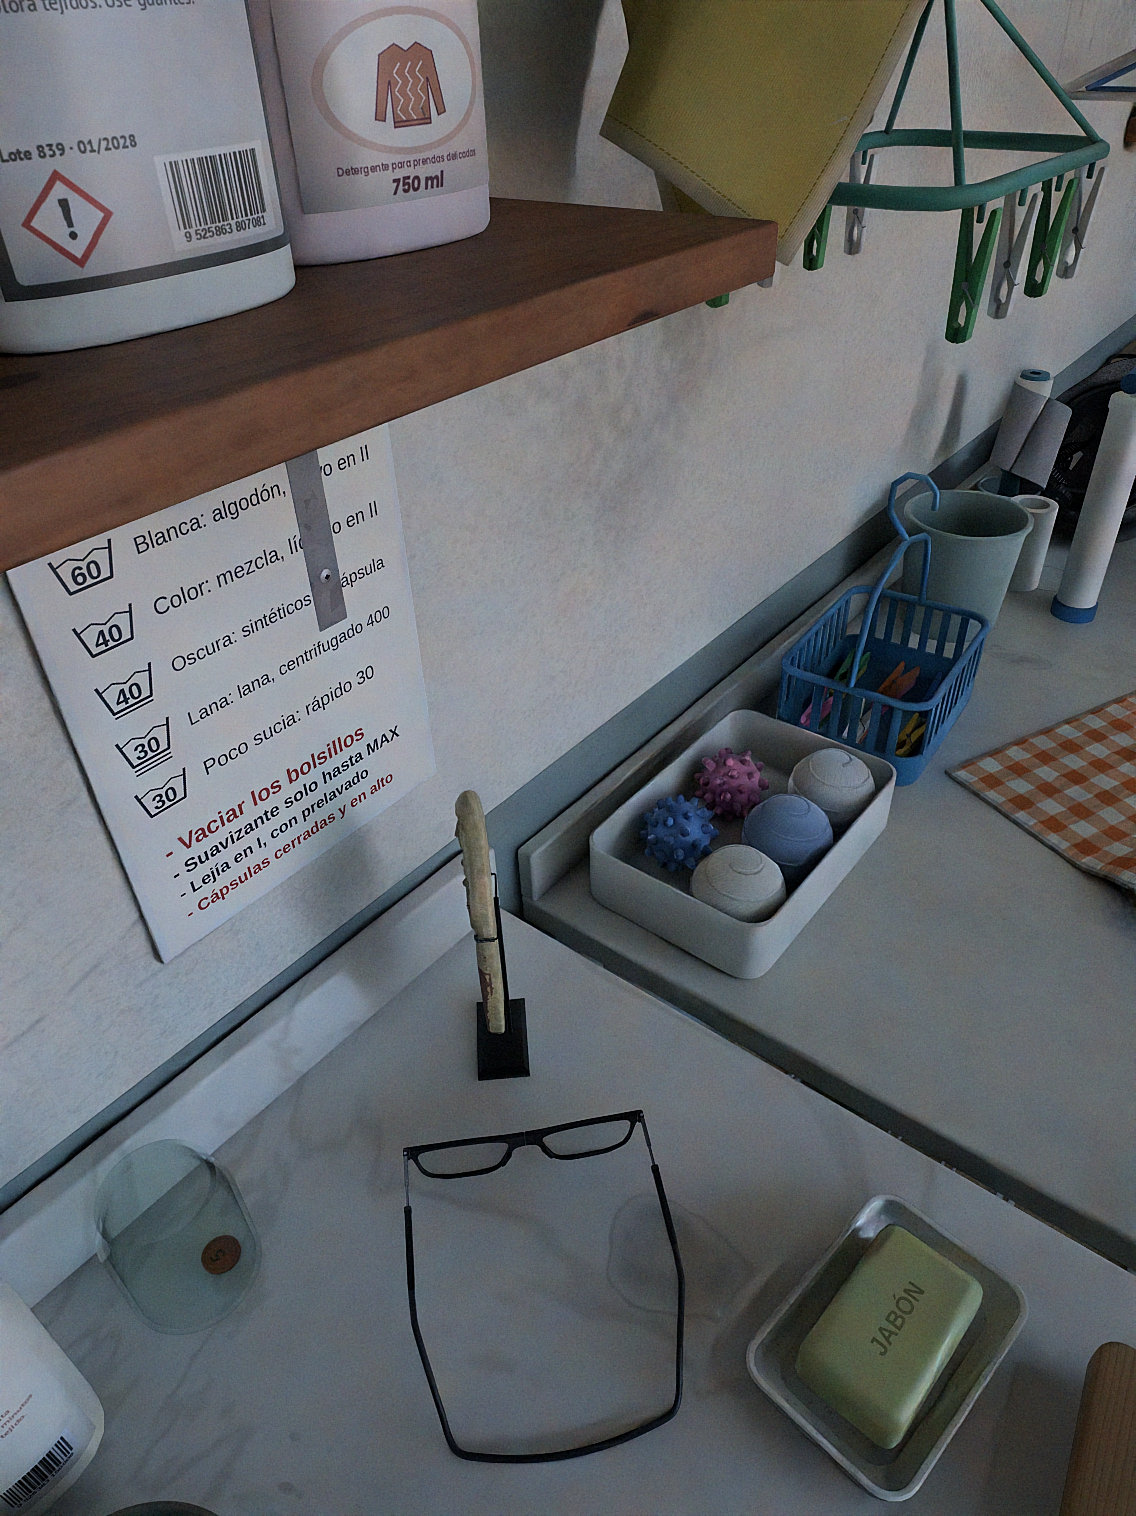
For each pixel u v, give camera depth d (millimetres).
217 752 515
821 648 997
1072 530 1228
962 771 910
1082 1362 489
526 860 779
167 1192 582
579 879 823
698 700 948
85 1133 544
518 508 642
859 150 755
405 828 670
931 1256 501
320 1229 561
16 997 480
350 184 323
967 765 917
